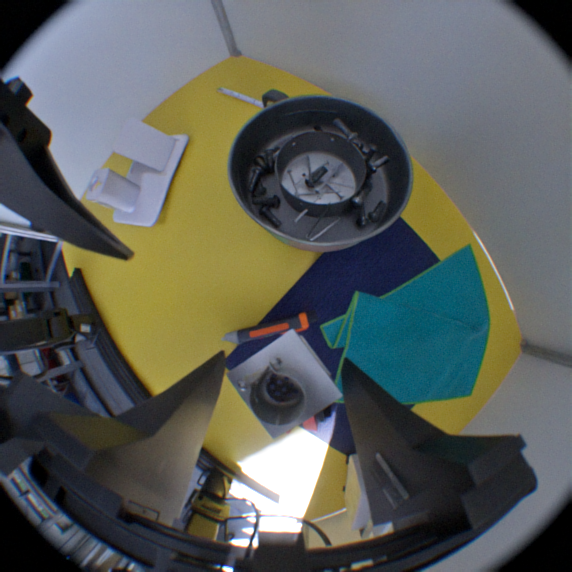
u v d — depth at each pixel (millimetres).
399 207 220
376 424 56
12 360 972
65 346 213
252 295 315
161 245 327
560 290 130
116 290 334
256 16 173
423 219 300
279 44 241
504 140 119
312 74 287
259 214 301
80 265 346
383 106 252
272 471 308
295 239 221
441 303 291
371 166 247
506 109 84
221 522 156
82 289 322
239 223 318
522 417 161
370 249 302
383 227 214
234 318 316
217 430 316
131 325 330
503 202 187
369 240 302
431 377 289
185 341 322
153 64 221
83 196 352
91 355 1195
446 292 290
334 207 264
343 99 223
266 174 316
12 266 727
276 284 313
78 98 144
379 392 65
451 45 70
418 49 108
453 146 206
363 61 188
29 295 1165
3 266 457
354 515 182
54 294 1255
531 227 155
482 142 154
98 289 339
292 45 230
